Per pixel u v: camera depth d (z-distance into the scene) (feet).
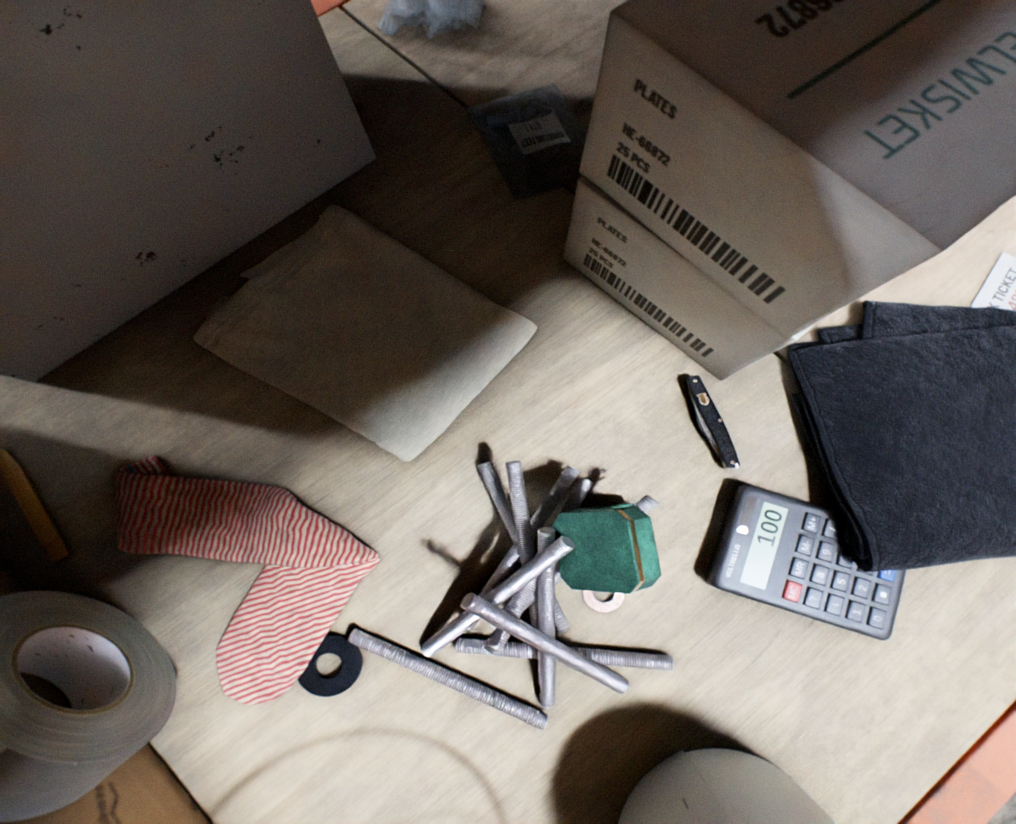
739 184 0.893
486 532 1.432
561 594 1.391
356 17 1.908
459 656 1.352
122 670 1.223
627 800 1.256
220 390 1.538
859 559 1.340
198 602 1.386
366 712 1.319
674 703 1.323
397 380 1.501
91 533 1.432
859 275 0.848
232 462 1.483
